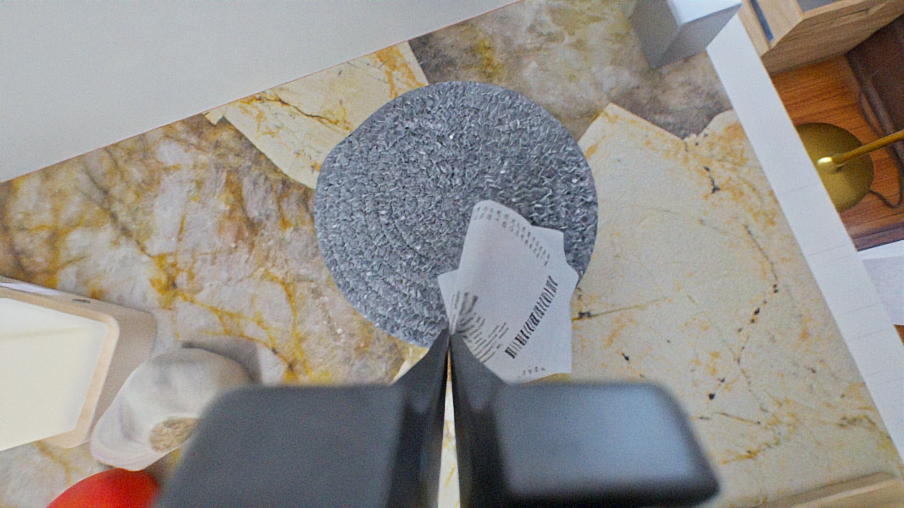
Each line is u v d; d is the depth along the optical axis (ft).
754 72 0.709
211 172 0.778
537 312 0.574
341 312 0.709
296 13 0.638
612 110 0.715
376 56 0.780
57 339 0.588
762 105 0.698
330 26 0.685
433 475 0.243
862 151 2.611
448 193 0.698
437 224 0.692
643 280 0.664
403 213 0.700
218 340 0.724
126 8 0.546
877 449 0.593
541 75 0.739
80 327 0.622
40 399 0.581
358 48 0.758
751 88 0.705
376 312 0.681
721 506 0.602
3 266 0.793
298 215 0.746
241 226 0.754
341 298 0.712
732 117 0.691
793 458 0.602
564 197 0.676
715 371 0.632
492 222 0.528
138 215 0.780
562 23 0.751
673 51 0.675
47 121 0.700
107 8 0.539
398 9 0.695
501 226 0.529
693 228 0.669
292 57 0.729
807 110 3.082
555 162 0.687
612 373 0.647
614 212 0.686
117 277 0.764
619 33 0.736
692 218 0.671
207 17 0.597
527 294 0.552
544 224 0.672
